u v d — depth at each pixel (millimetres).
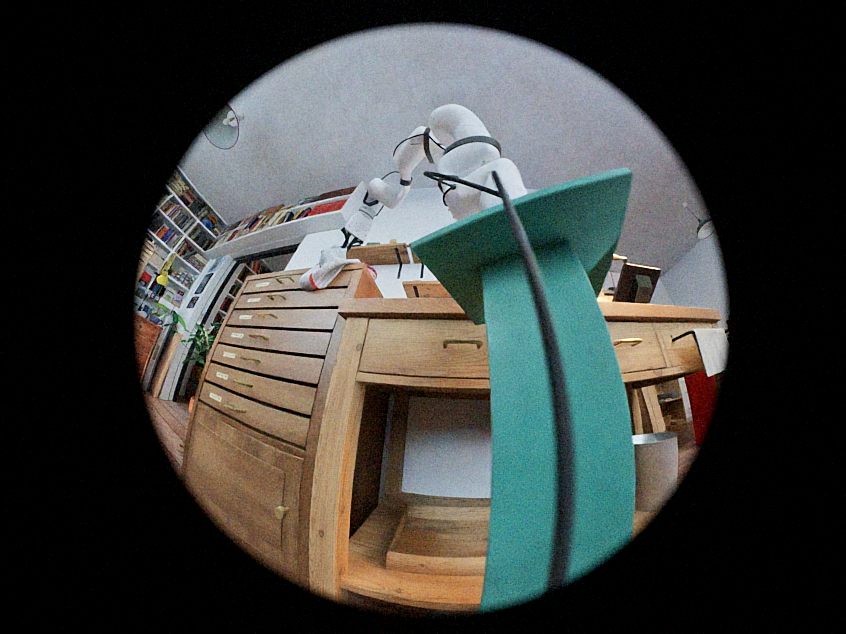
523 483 99
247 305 577
